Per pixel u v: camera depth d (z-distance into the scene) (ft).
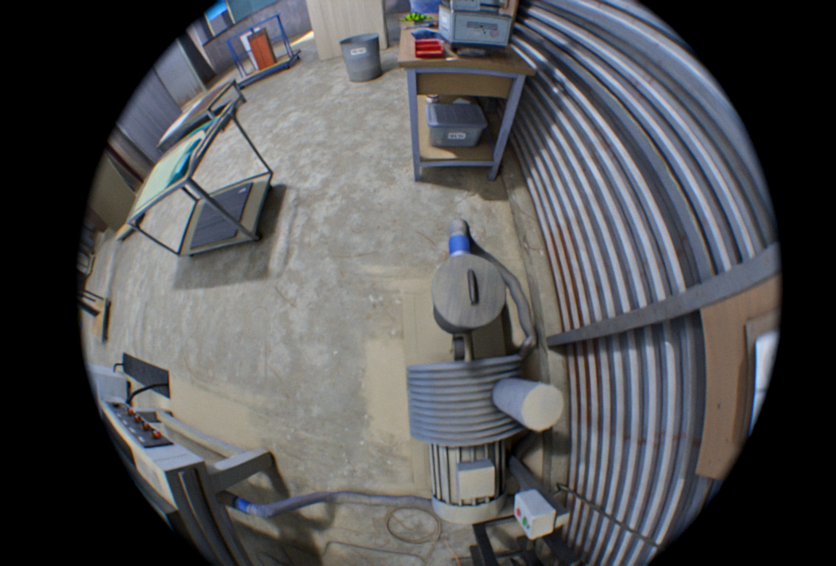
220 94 5.190
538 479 3.123
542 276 3.858
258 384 3.644
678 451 0.939
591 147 2.173
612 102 1.394
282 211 4.779
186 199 5.249
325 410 3.566
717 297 0.735
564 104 2.399
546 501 1.372
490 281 2.179
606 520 1.439
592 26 1.102
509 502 2.850
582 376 2.863
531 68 2.276
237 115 6.744
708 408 0.655
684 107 0.716
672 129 0.973
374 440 3.430
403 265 4.343
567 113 2.492
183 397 3.364
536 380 3.711
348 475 3.199
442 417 2.138
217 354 3.773
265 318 4.039
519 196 4.356
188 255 4.349
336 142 5.436
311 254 4.430
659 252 1.537
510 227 4.584
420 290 4.200
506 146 4.813
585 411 2.691
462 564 2.454
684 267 1.235
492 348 3.644
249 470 2.408
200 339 3.851
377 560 2.506
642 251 1.715
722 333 0.669
